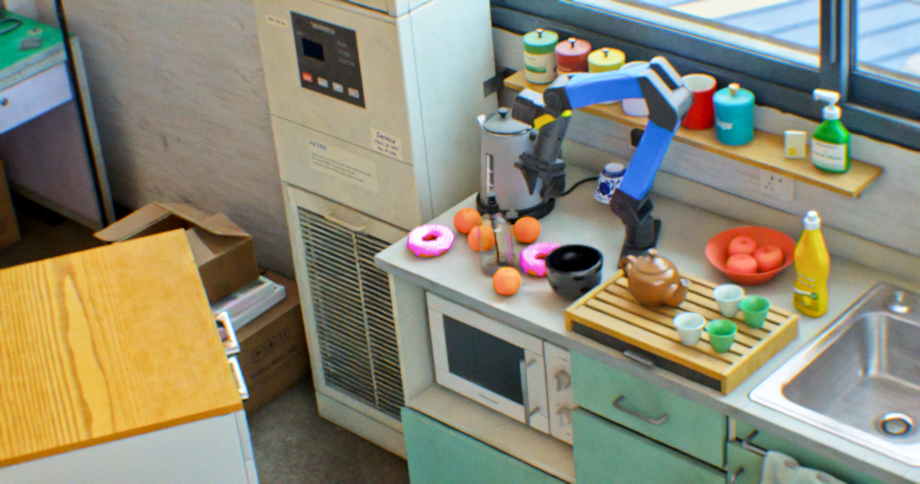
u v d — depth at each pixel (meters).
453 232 4.045
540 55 4.055
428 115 4.142
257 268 4.986
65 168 5.695
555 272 3.709
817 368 3.519
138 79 5.460
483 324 4.002
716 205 3.993
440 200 4.264
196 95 5.275
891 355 3.631
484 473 4.087
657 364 3.521
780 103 3.750
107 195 5.603
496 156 3.993
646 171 3.780
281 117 4.440
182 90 5.316
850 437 3.268
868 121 3.608
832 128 3.582
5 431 3.666
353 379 4.741
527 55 4.073
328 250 4.552
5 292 4.142
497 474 4.053
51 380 3.810
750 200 3.921
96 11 5.458
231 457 3.734
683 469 3.595
